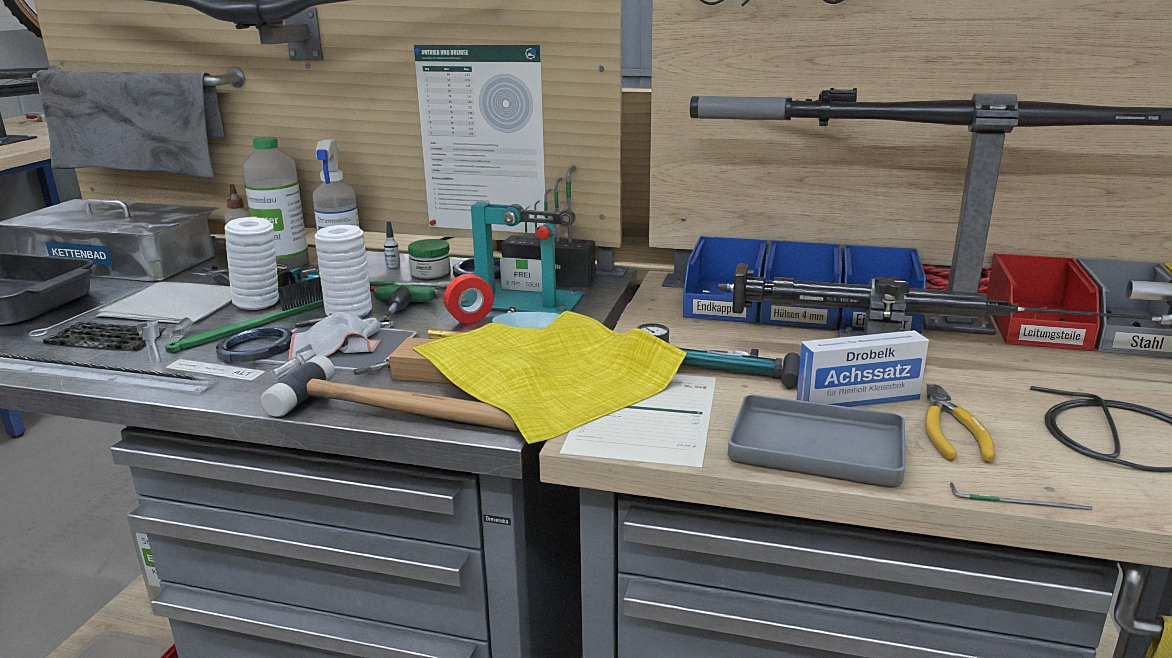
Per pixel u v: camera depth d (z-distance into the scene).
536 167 1.369
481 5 1.295
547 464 0.893
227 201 1.488
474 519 1.005
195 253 1.491
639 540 0.912
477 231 1.269
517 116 1.346
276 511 1.086
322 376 1.024
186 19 1.435
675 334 1.176
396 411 0.981
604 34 1.264
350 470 1.014
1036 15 1.121
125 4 1.454
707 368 1.061
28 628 1.950
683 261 1.391
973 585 0.827
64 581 2.102
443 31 1.326
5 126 3.148
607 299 1.307
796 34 1.206
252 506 1.094
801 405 0.941
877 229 1.279
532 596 1.250
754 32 1.220
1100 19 1.104
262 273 1.266
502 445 0.906
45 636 1.925
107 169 1.595
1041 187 1.198
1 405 1.081
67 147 1.523
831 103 1.120
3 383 1.069
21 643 1.906
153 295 1.339
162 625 1.708
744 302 1.116
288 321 1.246
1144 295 1.021
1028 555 0.840
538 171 1.371
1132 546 0.759
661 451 0.888
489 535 1.008
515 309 1.243
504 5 1.286
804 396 0.964
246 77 1.446
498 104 1.346
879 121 1.221
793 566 0.913
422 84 1.367
